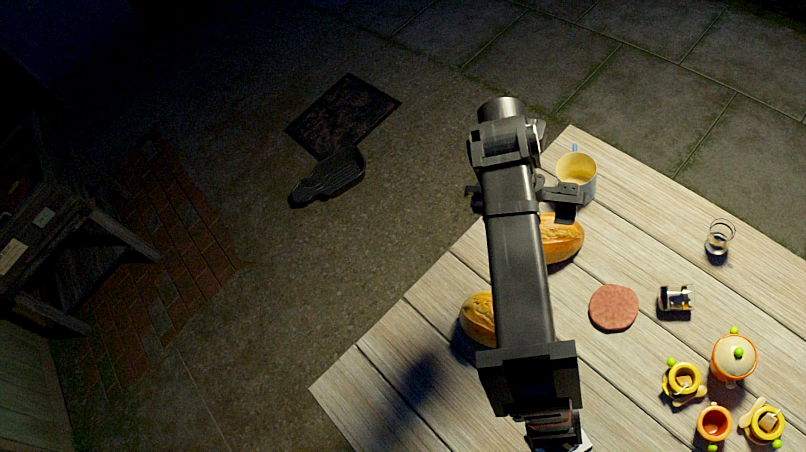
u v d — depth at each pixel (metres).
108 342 2.329
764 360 0.695
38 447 1.812
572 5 2.440
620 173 0.972
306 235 2.225
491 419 0.814
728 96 1.837
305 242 2.205
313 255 2.151
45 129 2.251
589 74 2.154
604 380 0.782
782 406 0.649
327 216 2.240
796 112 1.684
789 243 1.460
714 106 1.838
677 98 1.922
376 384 0.919
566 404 0.428
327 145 2.488
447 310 0.950
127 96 3.748
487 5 2.670
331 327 1.931
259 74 3.094
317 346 1.907
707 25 2.068
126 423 2.021
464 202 2.024
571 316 0.859
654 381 0.749
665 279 0.830
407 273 1.942
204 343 2.106
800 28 1.870
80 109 4.006
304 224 2.264
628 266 0.868
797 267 0.745
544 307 0.411
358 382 0.934
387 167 2.270
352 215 2.192
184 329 2.188
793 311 0.713
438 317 0.949
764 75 1.822
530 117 2.137
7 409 1.815
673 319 0.789
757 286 0.759
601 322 0.822
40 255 2.019
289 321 2.013
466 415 0.832
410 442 0.839
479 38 2.536
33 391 2.075
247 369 1.959
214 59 3.450
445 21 2.714
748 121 1.746
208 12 3.990
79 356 2.355
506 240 0.451
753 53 1.897
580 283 0.885
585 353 0.816
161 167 2.956
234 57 3.348
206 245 2.426
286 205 2.369
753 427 0.624
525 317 0.413
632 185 0.948
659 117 1.906
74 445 1.999
